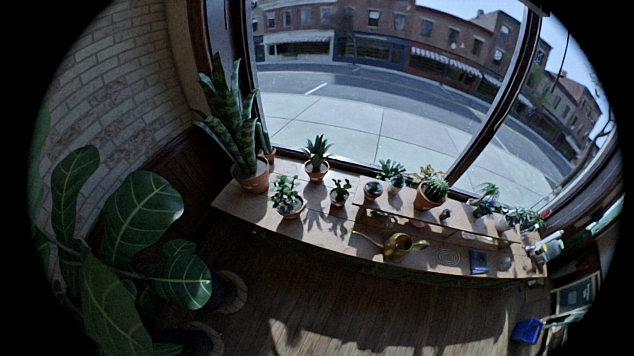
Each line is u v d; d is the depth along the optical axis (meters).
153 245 0.693
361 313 0.892
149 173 0.361
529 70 0.199
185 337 0.414
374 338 0.744
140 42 0.221
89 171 0.147
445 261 0.637
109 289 0.071
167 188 0.386
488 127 0.501
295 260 1.167
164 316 0.625
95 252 0.265
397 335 0.744
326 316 0.877
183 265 0.406
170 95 0.586
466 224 0.612
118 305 0.067
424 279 0.855
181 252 0.573
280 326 0.800
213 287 0.692
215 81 0.438
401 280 0.990
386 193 0.728
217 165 1.180
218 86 0.457
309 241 0.718
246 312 0.842
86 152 0.143
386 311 0.892
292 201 0.634
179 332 0.425
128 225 0.265
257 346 0.661
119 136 0.391
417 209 0.663
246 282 1.007
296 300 0.952
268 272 1.083
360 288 1.028
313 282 1.055
